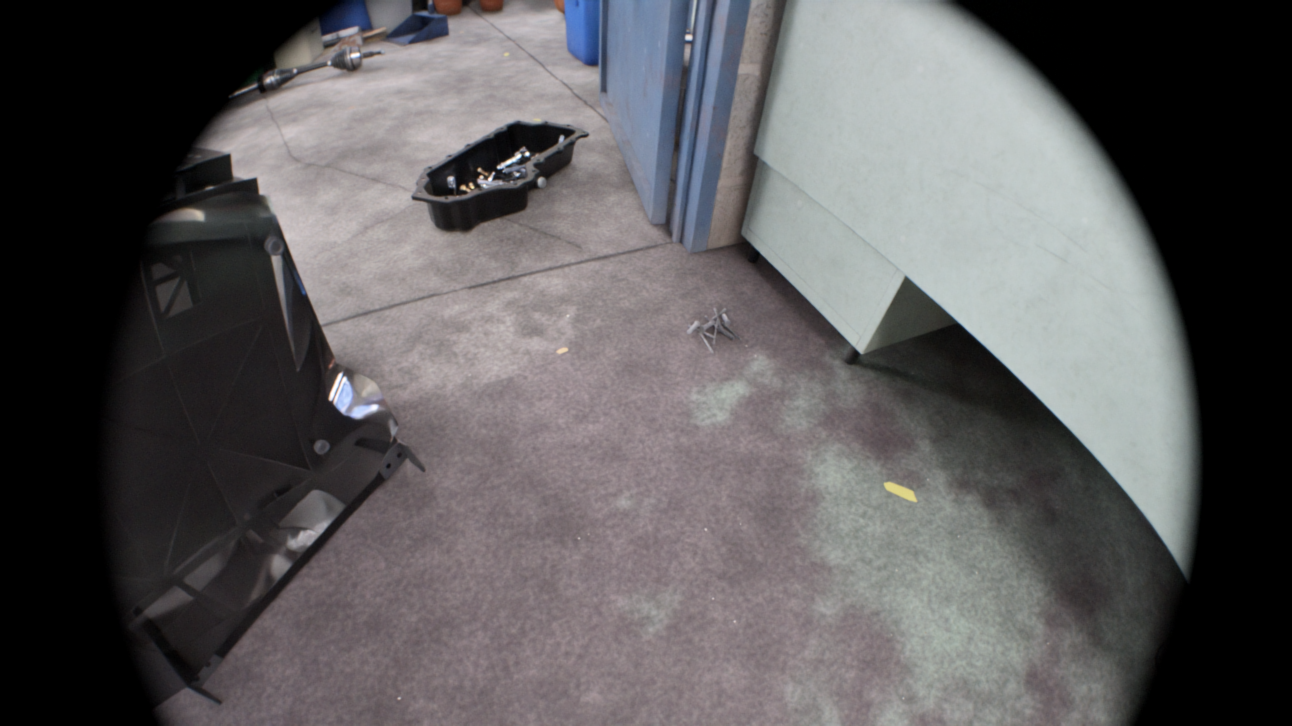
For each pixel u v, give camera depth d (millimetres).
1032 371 537
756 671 558
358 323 837
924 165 567
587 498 671
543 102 1483
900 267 661
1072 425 511
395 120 1365
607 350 838
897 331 800
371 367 779
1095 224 413
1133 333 416
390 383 762
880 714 537
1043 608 622
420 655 539
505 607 579
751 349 867
